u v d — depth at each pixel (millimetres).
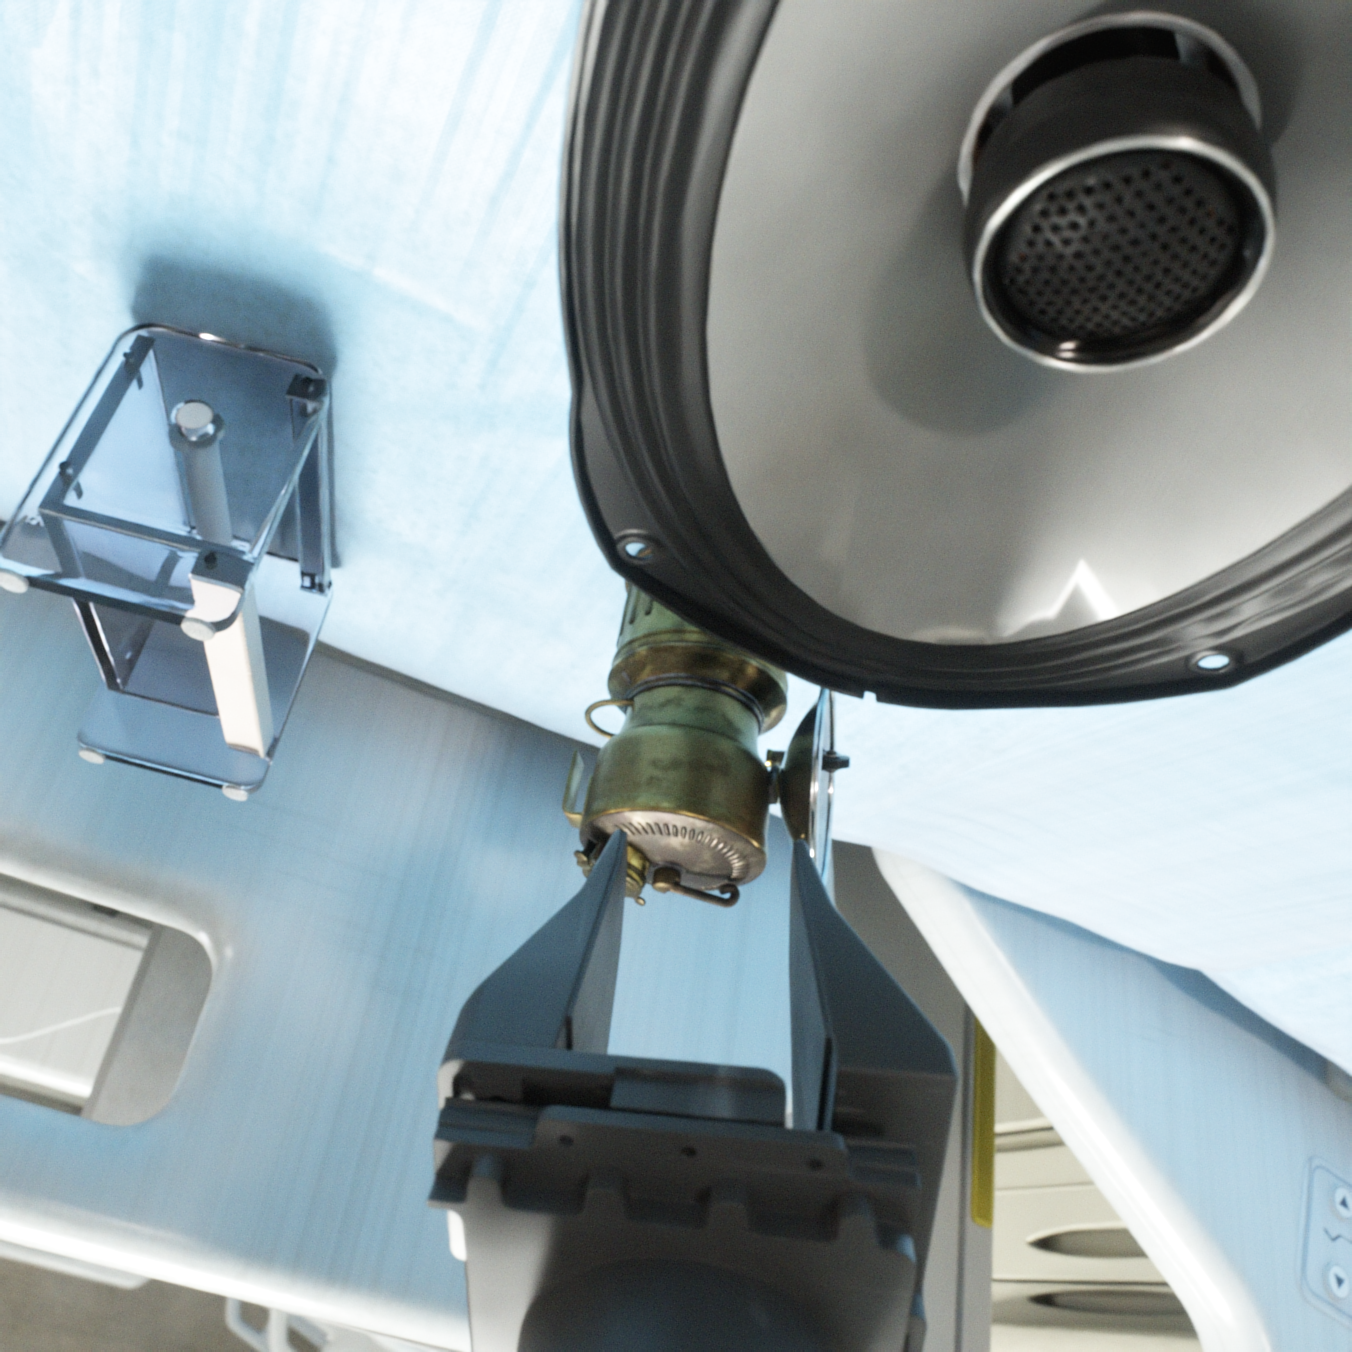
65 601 465
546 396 299
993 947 569
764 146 151
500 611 391
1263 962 514
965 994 589
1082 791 417
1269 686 336
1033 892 495
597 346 181
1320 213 157
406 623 411
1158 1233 550
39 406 345
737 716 313
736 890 307
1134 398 190
